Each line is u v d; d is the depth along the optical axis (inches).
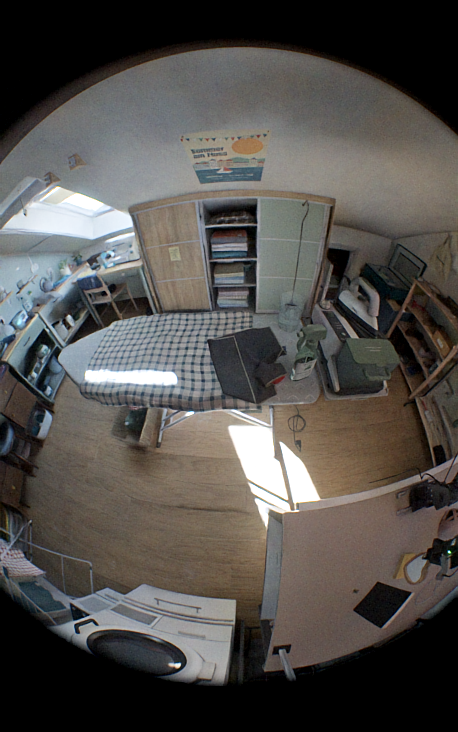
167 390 24.35
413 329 57.45
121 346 30.14
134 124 12.21
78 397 63.73
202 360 27.31
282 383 24.52
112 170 24.05
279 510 26.77
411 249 54.93
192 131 17.71
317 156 23.70
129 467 48.39
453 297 37.91
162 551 33.37
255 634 14.38
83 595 15.79
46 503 35.63
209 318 32.85
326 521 17.92
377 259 77.05
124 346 30.09
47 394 58.91
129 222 65.42
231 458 50.53
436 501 11.30
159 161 25.97
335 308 27.77
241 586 27.06
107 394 24.17
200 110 12.22
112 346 30.16
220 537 36.71
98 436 54.12
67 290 68.50
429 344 54.36
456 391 38.87
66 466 46.10
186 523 39.07
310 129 15.43
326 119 11.57
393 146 11.10
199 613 16.15
